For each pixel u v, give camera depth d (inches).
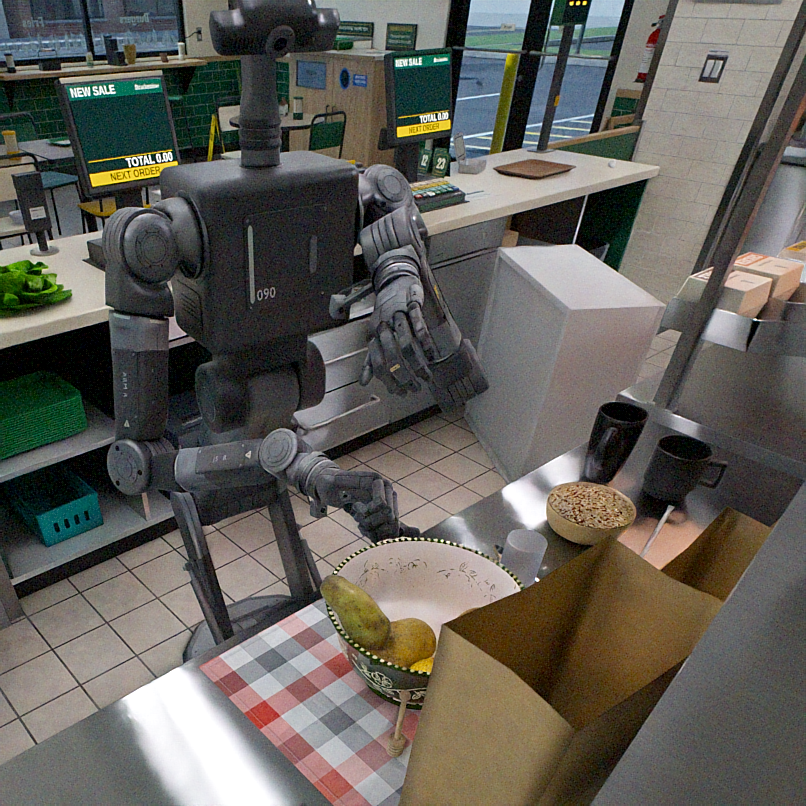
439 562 34.68
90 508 92.96
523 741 17.25
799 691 11.30
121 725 32.16
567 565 20.18
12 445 80.17
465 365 41.95
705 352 63.44
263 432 52.55
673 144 153.13
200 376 48.36
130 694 33.54
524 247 108.25
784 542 10.40
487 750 19.02
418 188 103.03
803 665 11.05
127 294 37.85
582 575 21.36
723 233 156.75
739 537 25.89
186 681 34.14
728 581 26.96
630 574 20.38
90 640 86.72
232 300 41.05
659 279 168.27
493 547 40.53
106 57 277.42
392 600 35.81
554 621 22.48
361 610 28.43
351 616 28.61
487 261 109.76
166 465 41.92
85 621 89.28
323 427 107.43
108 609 90.95
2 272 73.33
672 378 53.39
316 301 44.16
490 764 19.11
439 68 97.50
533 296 99.41
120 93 73.78
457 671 18.31
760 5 131.78
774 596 10.90
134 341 39.55
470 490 111.49
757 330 47.88
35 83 265.51
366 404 108.12
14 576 87.82
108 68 266.80
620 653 21.77
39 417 80.57
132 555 99.44
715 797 13.67
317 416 105.09
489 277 112.40
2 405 81.83
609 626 21.82
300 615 37.57
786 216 145.08
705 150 149.08
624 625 21.25
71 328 72.26
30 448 81.85
